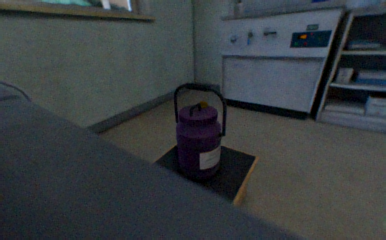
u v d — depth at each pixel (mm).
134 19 1583
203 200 142
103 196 150
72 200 147
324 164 1030
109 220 129
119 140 1398
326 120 1480
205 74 2517
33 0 1145
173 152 823
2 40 953
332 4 1117
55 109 1223
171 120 1687
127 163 188
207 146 584
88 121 1437
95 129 1491
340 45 1238
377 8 1075
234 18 1483
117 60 1534
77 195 152
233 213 130
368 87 1248
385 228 689
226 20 1537
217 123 612
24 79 1058
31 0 1137
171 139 1374
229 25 1539
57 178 172
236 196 584
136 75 1741
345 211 762
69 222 129
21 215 137
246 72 1652
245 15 1424
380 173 949
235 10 1623
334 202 803
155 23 1793
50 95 1182
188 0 2139
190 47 2387
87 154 207
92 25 1303
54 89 1193
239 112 1779
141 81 1811
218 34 2178
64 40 1180
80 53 1277
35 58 1079
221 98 533
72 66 1252
